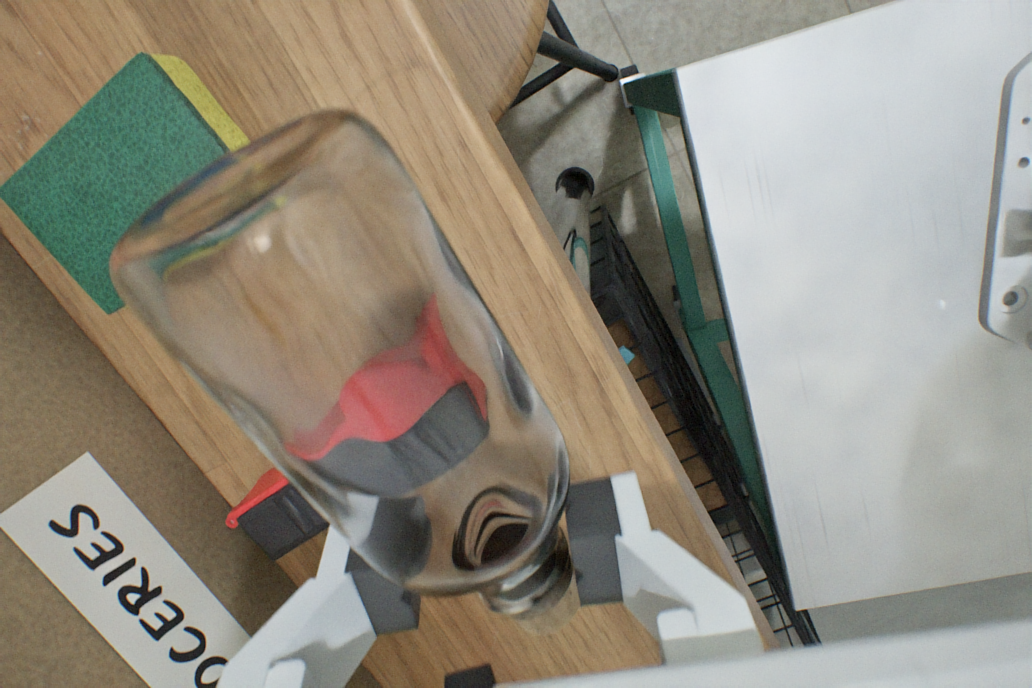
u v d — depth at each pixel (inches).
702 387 47.25
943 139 15.50
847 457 18.06
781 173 16.06
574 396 11.07
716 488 49.56
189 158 9.51
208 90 10.15
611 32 42.33
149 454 11.38
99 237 10.00
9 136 10.67
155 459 11.43
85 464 10.27
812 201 16.19
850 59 15.19
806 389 17.60
